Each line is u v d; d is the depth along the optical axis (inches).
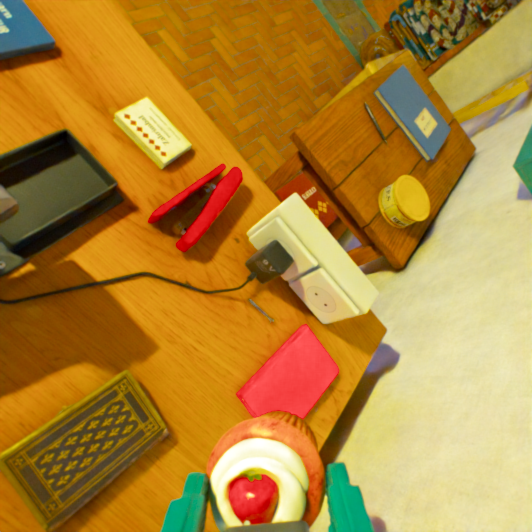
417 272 38.25
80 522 14.82
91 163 18.39
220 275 21.16
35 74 18.68
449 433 19.77
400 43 92.76
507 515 14.77
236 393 19.63
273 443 8.92
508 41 82.50
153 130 20.78
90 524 14.97
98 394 15.70
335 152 39.03
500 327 23.53
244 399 19.34
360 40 102.79
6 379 14.80
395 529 17.50
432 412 21.76
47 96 18.70
